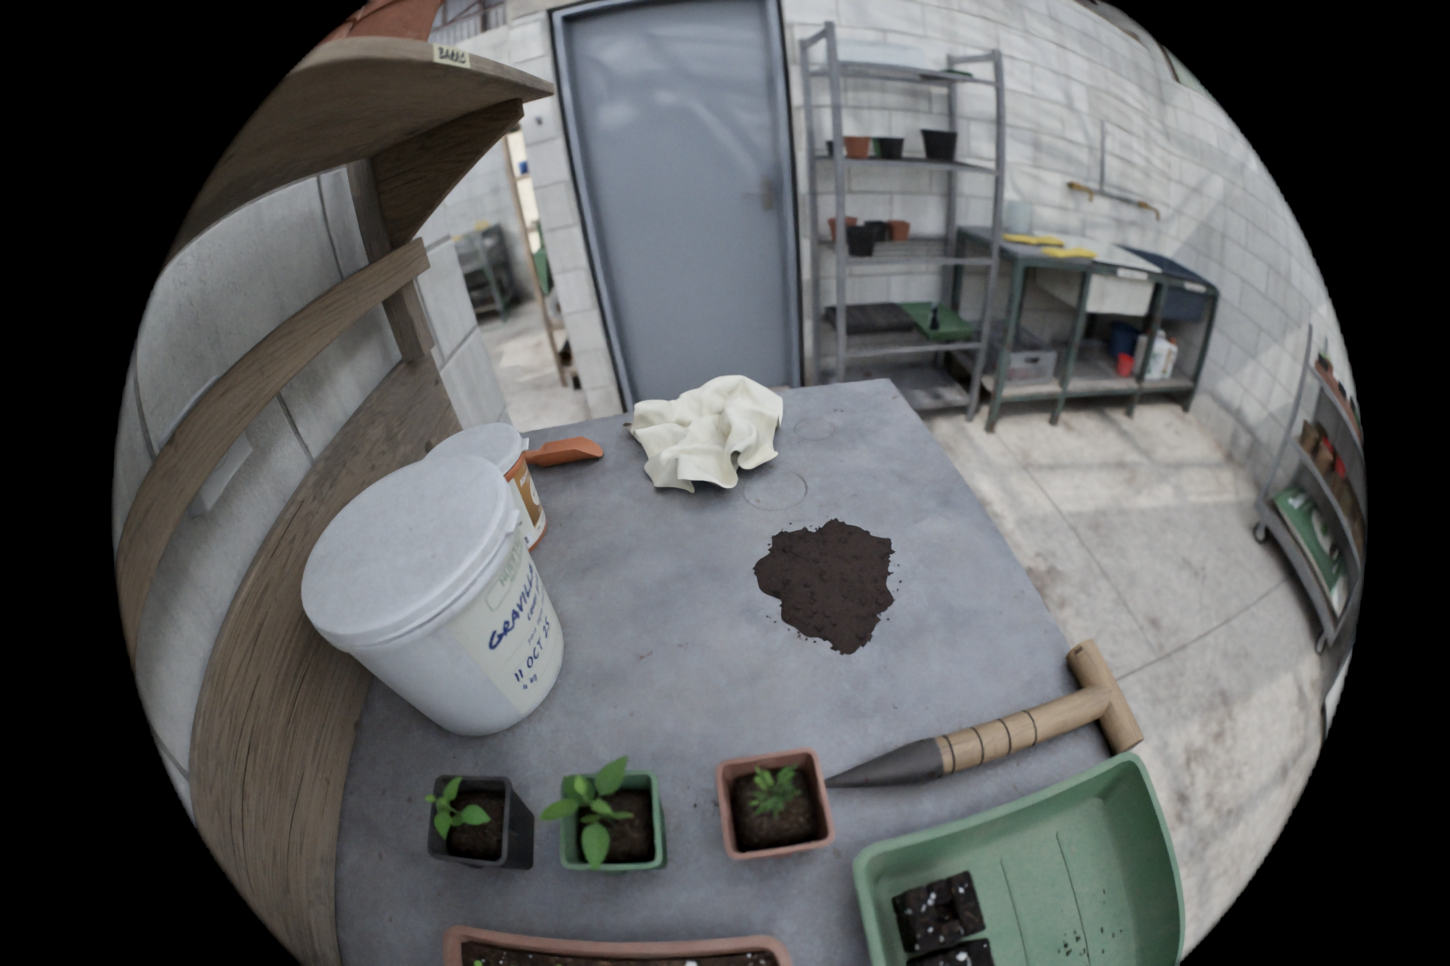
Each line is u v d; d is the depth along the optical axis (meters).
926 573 0.501
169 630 0.179
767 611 0.486
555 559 0.564
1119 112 1.489
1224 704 1.009
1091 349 2.392
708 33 1.425
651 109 1.640
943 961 0.203
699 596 0.508
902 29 1.364
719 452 0.652
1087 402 2.342
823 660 0.439
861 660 0.435
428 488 0.377
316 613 0.278
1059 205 1.935
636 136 1.713
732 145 1.792
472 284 4.407
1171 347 2.020
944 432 2.204
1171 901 0.170
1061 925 0.225
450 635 0.312
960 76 1.210
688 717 0.409
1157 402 2.327
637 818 0.297
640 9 1.300
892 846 0.267
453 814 0.295
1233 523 1.557
